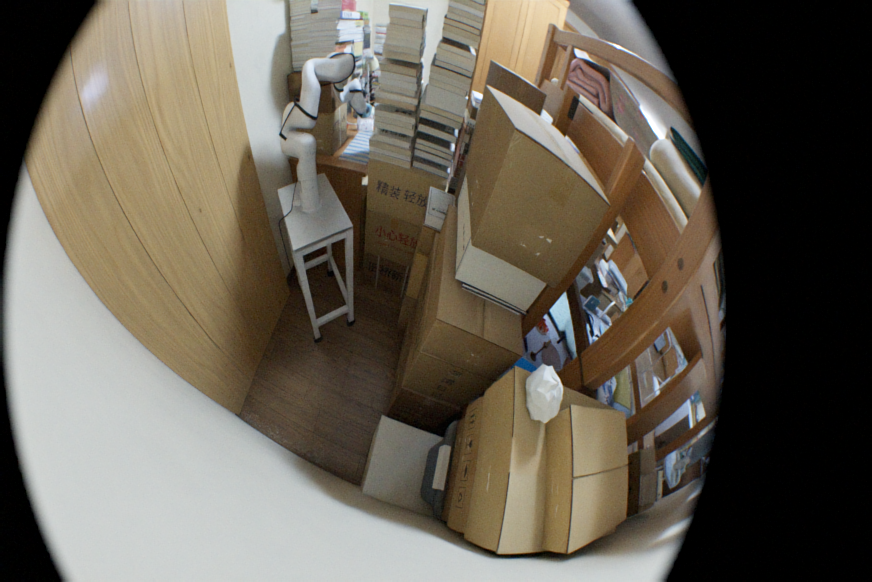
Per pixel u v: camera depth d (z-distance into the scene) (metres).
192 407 0.394
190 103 0.479
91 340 0.120
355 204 1.401
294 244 0.943
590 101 0.350
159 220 0.530
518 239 0.396
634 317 0.199
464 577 0.154
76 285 0.163
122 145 0.286
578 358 0.369
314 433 1.319
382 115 0.901
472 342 0.572
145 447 0.096
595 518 0.158
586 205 0.262
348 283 1.281
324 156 1.278
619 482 0.169
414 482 0.832
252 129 0.897
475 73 1.367
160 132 0.411
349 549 0.173
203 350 0.913
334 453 1.275
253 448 0.486
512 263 0.442
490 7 0.855
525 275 0.472
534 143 0.255
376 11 1.533
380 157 1.074
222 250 0.914
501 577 0.147
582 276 1.357
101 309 0.280
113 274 0.380
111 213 0.324
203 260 0.807
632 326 0.204
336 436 1.319
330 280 1.815
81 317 0.121
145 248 0.497
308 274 1.834
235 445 0.371
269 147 1.077
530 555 0.227
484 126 0.435
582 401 0.317
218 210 0.818
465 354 0.625
